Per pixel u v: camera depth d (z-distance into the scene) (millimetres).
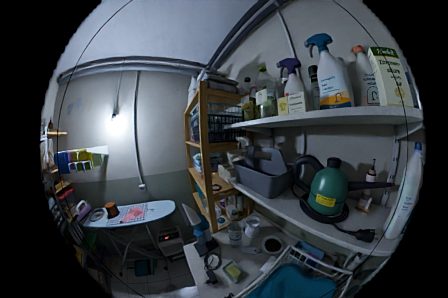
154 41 536
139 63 650
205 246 447
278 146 564
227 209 769
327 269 181
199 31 565
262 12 359
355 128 238
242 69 744
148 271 496
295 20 297
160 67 783
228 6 361
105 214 462
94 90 461
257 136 701
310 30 266
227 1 320
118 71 591
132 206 708
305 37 303
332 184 212
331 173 228
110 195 626
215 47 785
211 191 565
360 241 80
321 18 189
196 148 1196
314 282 109
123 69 581
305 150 431
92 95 456
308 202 304
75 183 337
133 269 421
